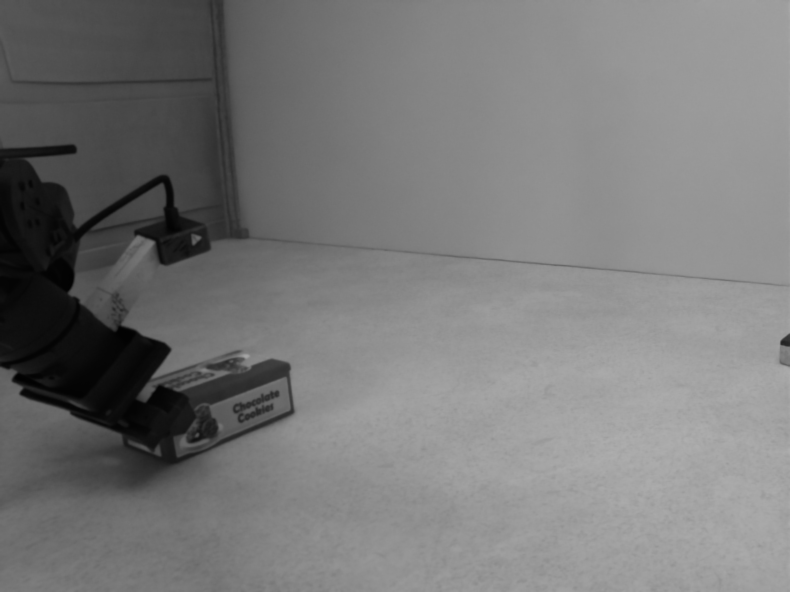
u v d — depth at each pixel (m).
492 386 0.784
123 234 1.503
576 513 0.557
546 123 1.243
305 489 0.582
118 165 1.479
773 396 0.760
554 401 0.748
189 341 0.904
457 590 0.470
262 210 1.478
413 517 0.549
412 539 0.523
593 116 1.214
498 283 1.173
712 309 1.042
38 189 0.501
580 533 0.532
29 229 0.479
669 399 0.752
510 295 1.109
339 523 0.539
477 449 0.652
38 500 0.556
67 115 1.376
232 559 0.489
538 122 1.247
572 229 1.263
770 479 0.604
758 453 0.646
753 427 0.693
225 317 0.999
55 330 0.525
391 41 1.310
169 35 1.570
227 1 1.416
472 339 0.924
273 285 1.157
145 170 1.539
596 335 0.938
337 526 0.535
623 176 1.216
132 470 0.597
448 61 1.280
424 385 0.786
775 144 1.127
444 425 0.697
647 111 1.183
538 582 0.480
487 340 0.920
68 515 0.535
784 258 1.155
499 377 0.808
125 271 0.583
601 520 0.548
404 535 0.527
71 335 0.535
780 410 0.728
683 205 1.192
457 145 1.305
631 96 1.187
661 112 1.176
